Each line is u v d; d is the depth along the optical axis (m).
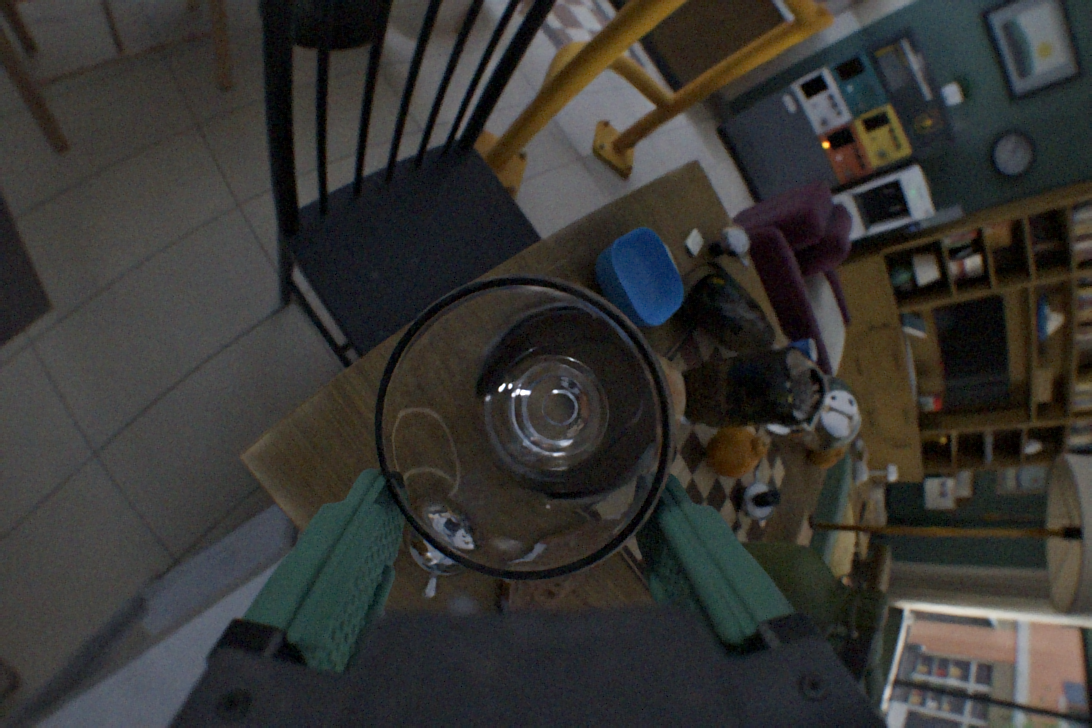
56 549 0.415
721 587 0.074
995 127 1.294
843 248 1.138
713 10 1.584
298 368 0.832
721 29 1.638
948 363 2.242
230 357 0.734
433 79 1.126
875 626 0.272
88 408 0.508
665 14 0.620
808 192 1.295
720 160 2.329
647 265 0.447
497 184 0.695
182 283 0.667
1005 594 1.886
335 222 0.513
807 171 2.130
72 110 0.453
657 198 0.510
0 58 0.227
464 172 0.655
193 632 0.222
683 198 0.552
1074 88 0.865
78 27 0.424
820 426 0.566
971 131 1.415
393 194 0.572
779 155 2.189
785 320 1.324
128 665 0.177
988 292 1.687
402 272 0.571
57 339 0.467
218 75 0.658
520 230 0.714
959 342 2.103
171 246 0.650
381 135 1.005
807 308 1.258
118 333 0.565
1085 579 0.334
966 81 1.193
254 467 0.212
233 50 0.716
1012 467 2.009
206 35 0.530
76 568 0.436
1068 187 1.120
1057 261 1.350
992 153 1.373
